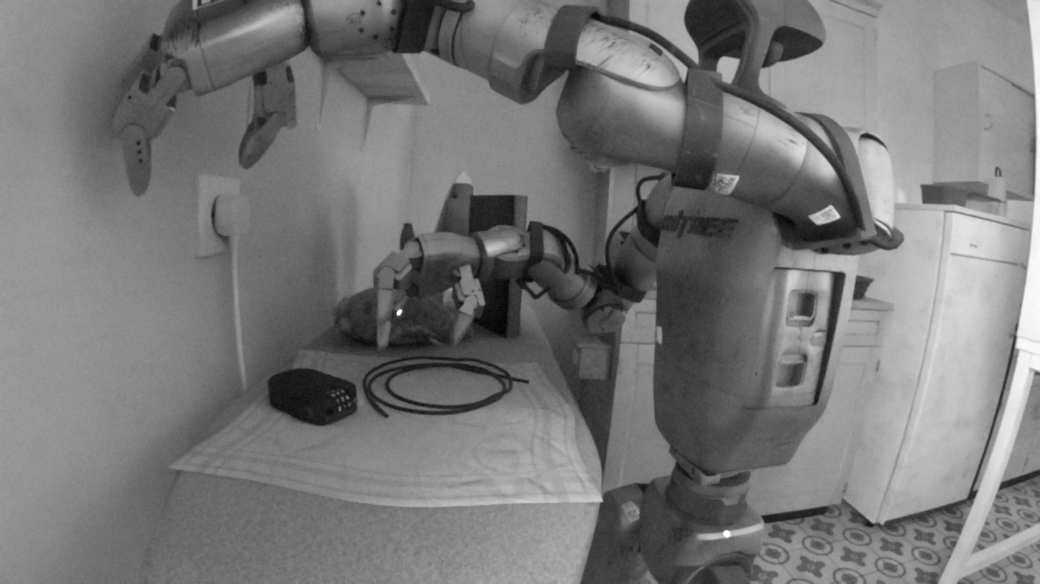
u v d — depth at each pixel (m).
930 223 1.288
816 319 0.355
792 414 0.369
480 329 0.743
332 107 0.741
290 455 0.316
